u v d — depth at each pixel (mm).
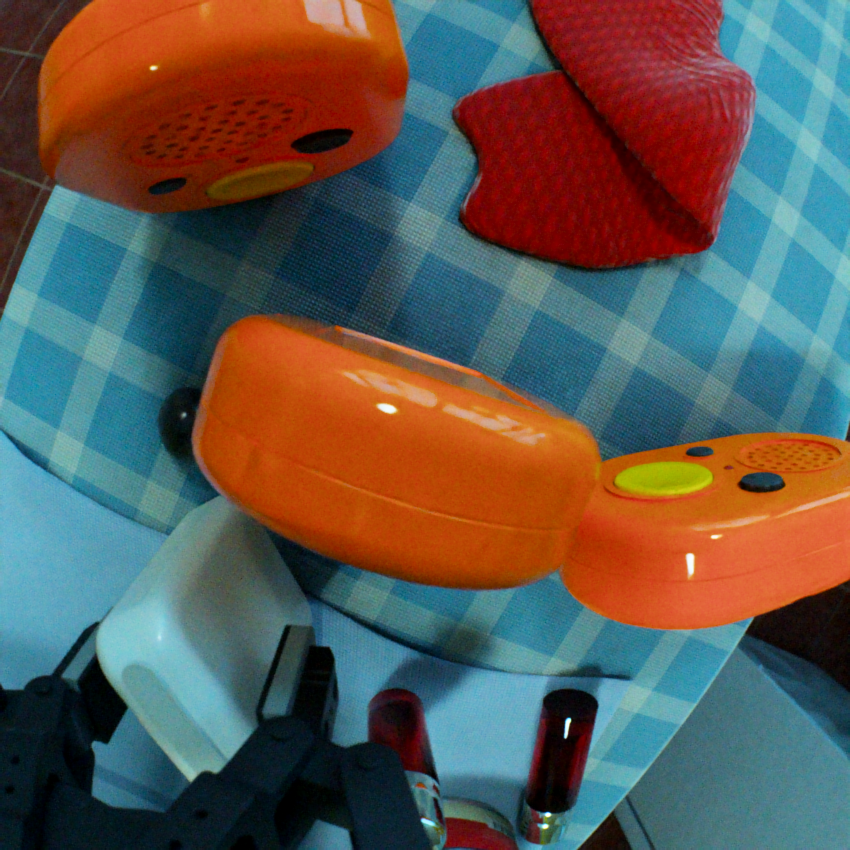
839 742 757
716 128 196
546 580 253
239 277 221
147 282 218
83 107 93
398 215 222
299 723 121
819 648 1332
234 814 89
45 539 231
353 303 226
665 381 242
